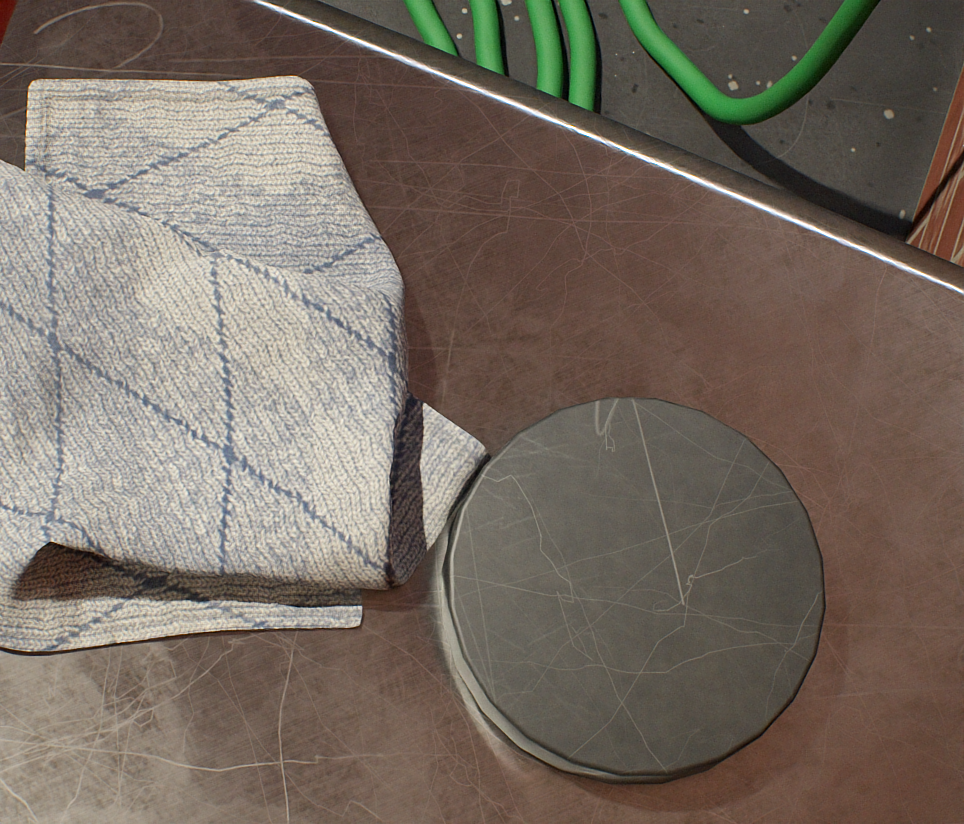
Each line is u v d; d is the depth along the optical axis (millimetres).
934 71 1898
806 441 739
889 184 1862
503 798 694
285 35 760
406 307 737
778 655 696
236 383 707
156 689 691
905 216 1856
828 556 729
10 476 702
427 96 759
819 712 713
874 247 765
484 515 698
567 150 759
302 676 697
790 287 754
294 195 733
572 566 697
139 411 709
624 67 1865
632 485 707
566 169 757
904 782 710
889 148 1873
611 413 713
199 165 739
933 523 736
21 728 682
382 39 767
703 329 746
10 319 709
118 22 754
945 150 1823
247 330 706
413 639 705
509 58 1855
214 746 688
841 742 711
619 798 698
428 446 714
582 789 697
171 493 694
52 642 689
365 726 695
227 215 735
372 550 689
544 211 752
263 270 706
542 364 736
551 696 684
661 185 760
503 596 692
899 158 1870
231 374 707
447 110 759
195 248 722
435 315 737
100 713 687
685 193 760
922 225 1792
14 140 738
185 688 692
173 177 738
